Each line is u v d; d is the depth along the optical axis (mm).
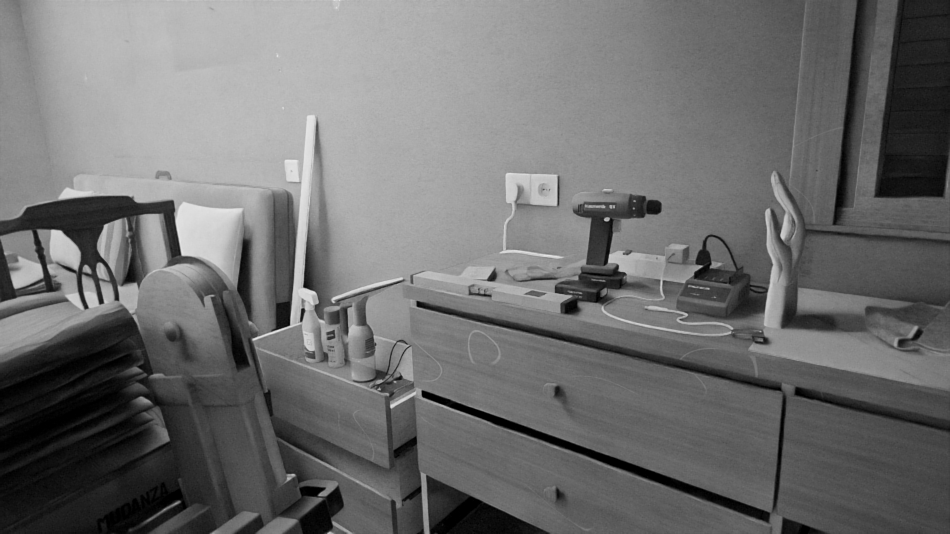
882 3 1048
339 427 1526
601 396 1054
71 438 631
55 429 618
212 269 612
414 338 1338
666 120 1331
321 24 1995
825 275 1192
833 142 1128
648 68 1334
